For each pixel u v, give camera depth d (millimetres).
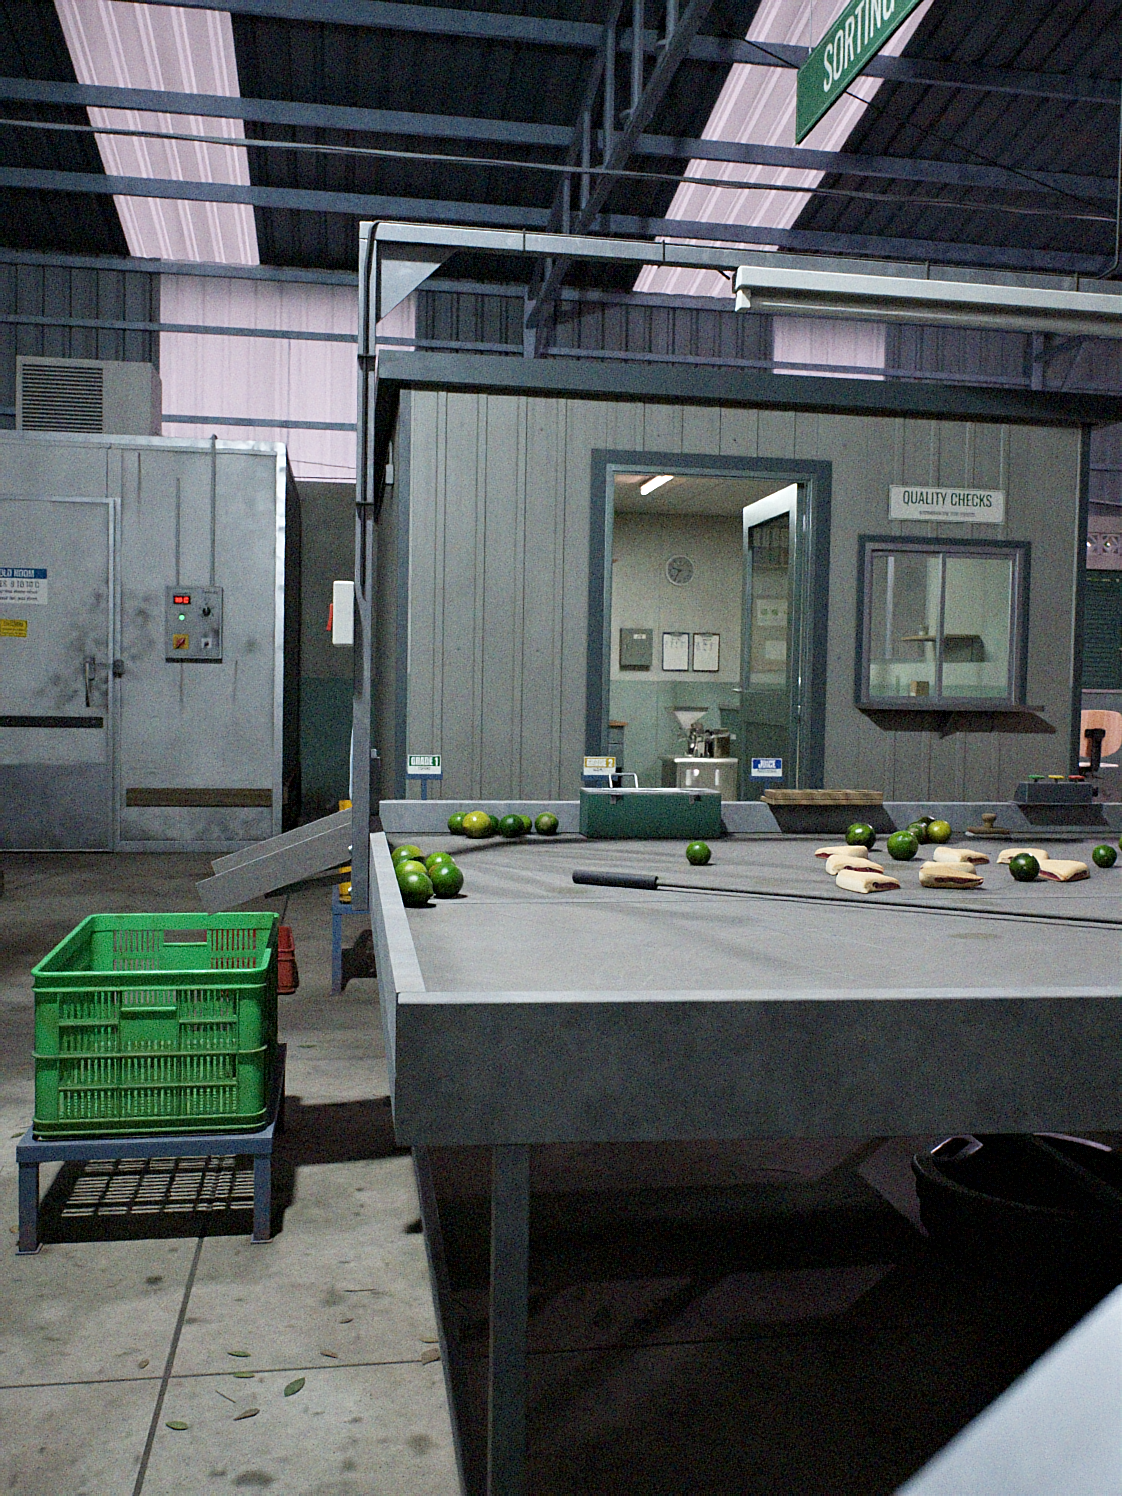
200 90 8232
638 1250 2430
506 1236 1124
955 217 9825
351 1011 4139
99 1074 2385
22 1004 4139
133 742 7719
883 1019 1149
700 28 7743
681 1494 1695
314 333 10358
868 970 1582
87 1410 1860
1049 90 8164
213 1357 2015
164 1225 2497
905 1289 2290
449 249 2274
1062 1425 189
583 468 6280
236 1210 2576
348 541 10421
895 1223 2574
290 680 8979
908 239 10098
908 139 8854
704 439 6373
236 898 2555
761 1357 2049
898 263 2401
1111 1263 2272
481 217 9543
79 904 5953
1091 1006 1170
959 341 11353
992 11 7619
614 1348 2072
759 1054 1138
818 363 11134
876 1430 1850
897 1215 2613
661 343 10903
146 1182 2708
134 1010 2386
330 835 2579
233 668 7796
